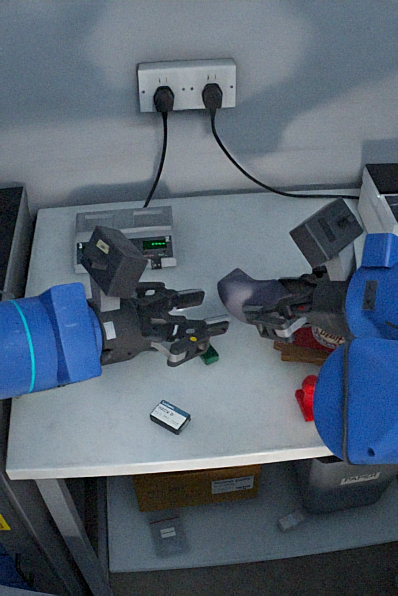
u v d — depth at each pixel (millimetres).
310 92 1162
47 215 1246
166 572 1618
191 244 1180
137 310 728
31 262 1149
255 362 986
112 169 1245
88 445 880
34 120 1143
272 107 1180
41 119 1144
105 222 1167
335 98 1175
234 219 1231
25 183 1243
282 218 1233
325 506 1471
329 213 657
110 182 1266
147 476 1405
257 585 1590
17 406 925
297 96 1166
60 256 1160
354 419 467
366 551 1650
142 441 886
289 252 1164
